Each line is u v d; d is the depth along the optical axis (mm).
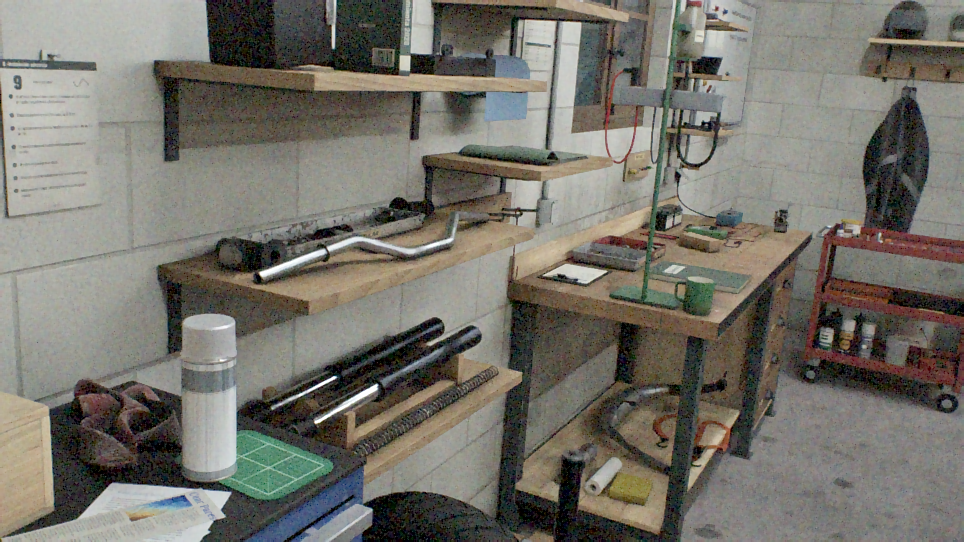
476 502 2738
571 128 3086
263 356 1704
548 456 3032
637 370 3818
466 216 1847
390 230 1766
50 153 1216
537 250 2771
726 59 4587
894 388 4566
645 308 2465
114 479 1068
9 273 1198
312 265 1492
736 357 3597
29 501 955
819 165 5262
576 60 2836
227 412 1066
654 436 3262
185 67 1318
